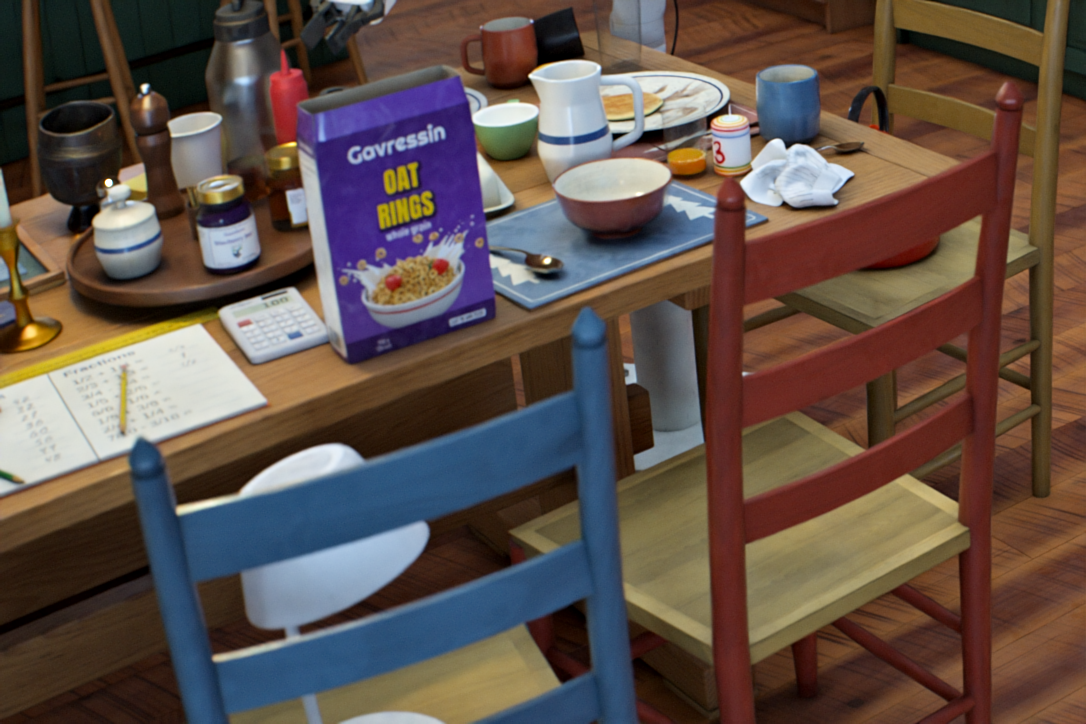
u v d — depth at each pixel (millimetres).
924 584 3075
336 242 2015
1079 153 4775
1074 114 5034
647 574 2254
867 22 5794
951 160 2593
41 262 2345
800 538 2321
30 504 1818
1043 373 3191
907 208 1980
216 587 2503
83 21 5048
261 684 1541
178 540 1425
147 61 5132
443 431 3359
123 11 5125
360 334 2075
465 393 3364
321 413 2027
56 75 5047
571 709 1756
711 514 2006
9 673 2314
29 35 4543
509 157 2635
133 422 1958
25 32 4538
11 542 1810
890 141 2663
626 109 2750
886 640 2939
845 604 2216
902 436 2157
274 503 1456
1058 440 3483
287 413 1997
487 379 3387
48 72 5026
